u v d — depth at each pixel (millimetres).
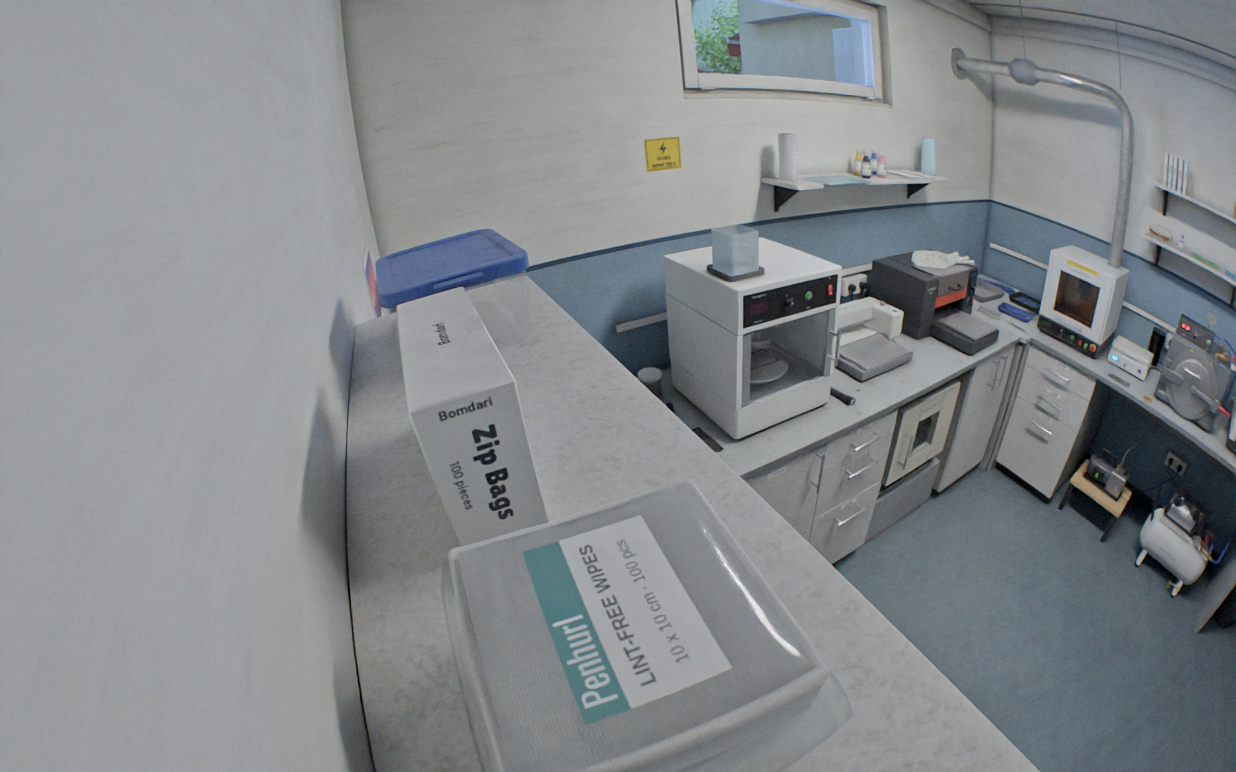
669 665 139
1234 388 1271
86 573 56
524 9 1268
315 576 210
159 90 108
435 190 1446
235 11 183
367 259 983
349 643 216
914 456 2135
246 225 225
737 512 286
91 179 72
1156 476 1900
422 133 1342
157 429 106
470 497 247
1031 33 1770
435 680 205
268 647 132
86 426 70
